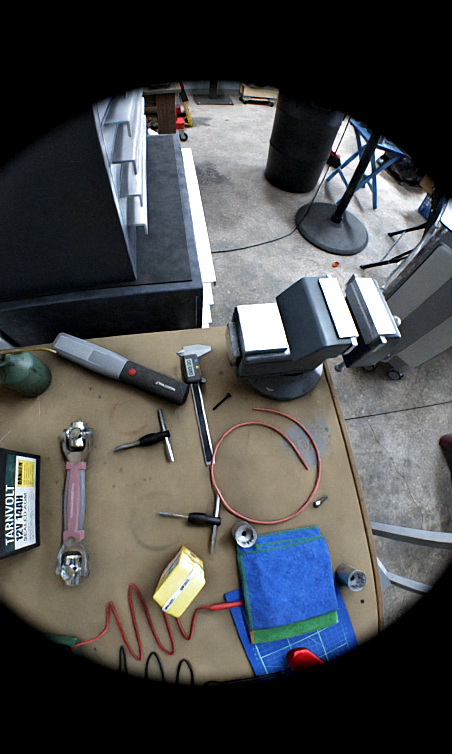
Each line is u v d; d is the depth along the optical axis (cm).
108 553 39.2
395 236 199.6
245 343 37.8
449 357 160.6
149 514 41.6
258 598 35.6
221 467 44.7
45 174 29.6
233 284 170.7
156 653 34.0
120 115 29.7
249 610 35.4
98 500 41.9
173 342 52.6
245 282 171.8
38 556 38.1
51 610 35.3
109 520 40.9
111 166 33.7
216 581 38.5
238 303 165.6
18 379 40.9
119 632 35.0
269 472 44.8
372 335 36.2
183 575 30.0
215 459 45.1
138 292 50.9
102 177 31.8
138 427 46.4
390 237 198.5
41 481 42.3
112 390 48.6
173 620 36.2
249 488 43.7
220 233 186.9
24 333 56.8
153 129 154.4
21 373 40.9
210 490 43.3
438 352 107.7
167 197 61.0
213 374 50.6
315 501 43.0
